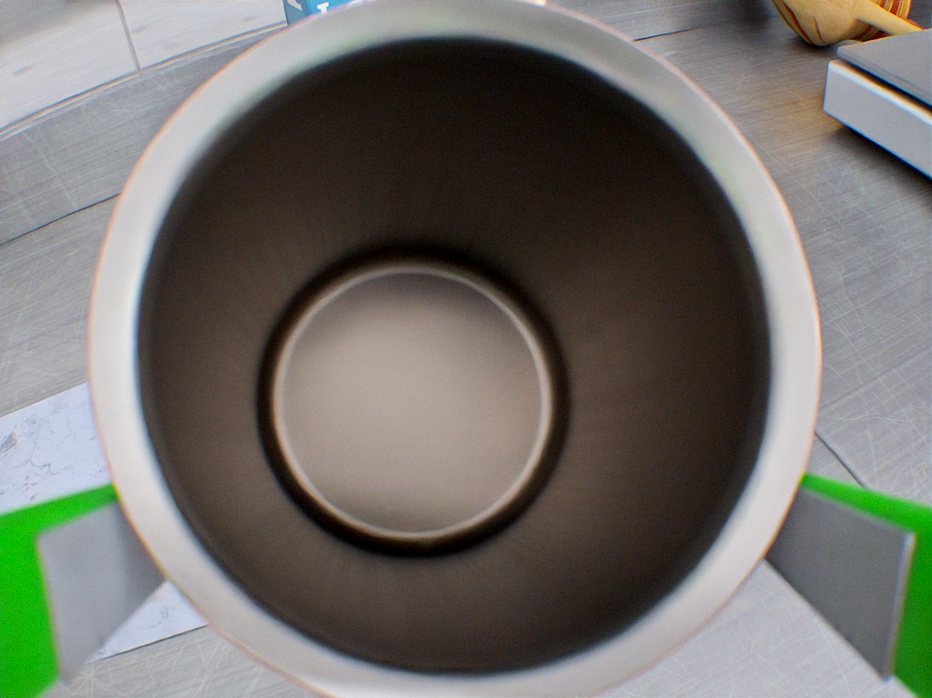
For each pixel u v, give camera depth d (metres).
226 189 0.103
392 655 0.086
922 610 0.059
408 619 0.110
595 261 0.150
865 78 0.508
